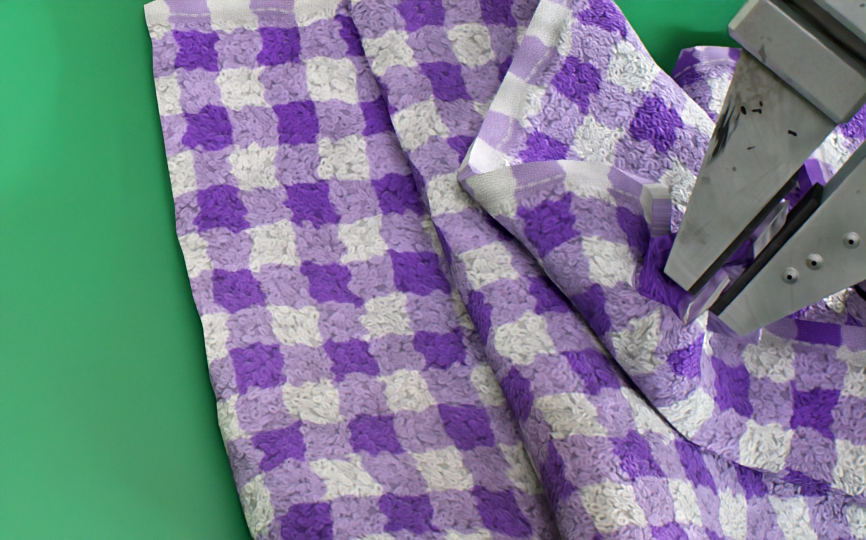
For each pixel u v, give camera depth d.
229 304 0.457
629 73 0.470
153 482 0.449
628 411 0.425
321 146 0.479
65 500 0.445
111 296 0.468
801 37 0.396
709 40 0.519
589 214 0.433
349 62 0.488
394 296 0.460
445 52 0.482
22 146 0.481
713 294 0.420
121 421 0.455
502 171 0.442
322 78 0.487
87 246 0.472
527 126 0.466
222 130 0.480
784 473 0.428
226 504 0.449
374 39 0.484
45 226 0.473
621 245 0.431
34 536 0.441
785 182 0.406
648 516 0.407
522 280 0.442
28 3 0.499
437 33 0.485
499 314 0.437
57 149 0.482
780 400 0.433
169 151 0.478
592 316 0.430
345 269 0.464
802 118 0.402
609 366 0.431
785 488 0.443
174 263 0.473
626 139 0.464
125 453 0.451
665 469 0.418
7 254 0.469
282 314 0.456
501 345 0.433
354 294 0.460
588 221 0.432
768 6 0.397
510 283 0.441
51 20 0.497
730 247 0.415
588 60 0.472
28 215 0.474
